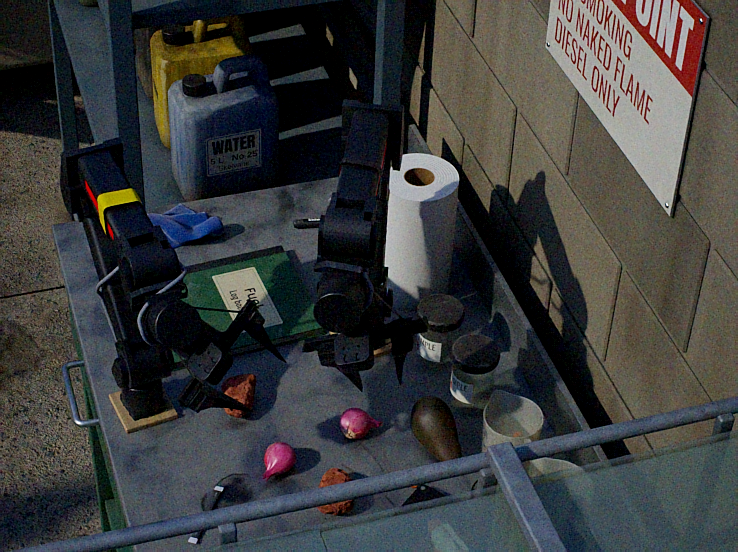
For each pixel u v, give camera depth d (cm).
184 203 273.6
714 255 189.9
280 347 246.5
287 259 260.1
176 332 200.6
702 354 197.8
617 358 224.9
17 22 429.7
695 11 182.0
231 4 265.3
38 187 422.5
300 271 260.7
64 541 130.3
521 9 236.8
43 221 411.3
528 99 240.9
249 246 265.2
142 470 225.6
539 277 249.4
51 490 339.9
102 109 319.2
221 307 250.5
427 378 242.3
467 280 260.4
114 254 224.3
